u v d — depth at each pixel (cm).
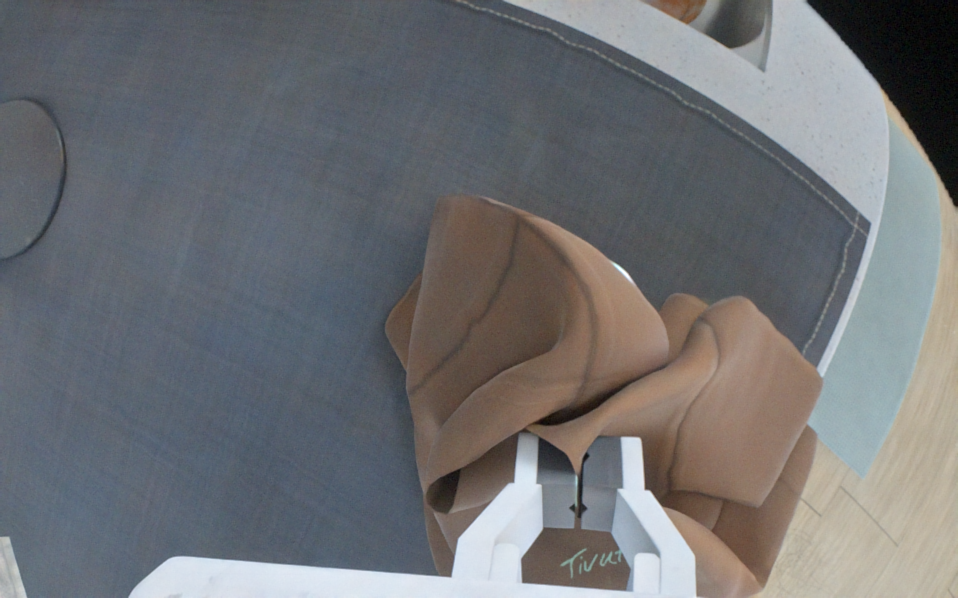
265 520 30.4
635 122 15.8
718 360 12.6
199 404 29.8
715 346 12.5
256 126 22.9
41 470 37.0
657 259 17.6
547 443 13.9
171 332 29.0
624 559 19.0
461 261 14.7
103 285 29.8
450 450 14.7
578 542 19.7
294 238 24.3
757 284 15.9
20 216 29.9
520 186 19.1
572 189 18.2
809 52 9.1
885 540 70.3
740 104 13.1
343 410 26.3
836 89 9.4
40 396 34.8
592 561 19.7
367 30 18.9
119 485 34.2
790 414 15.2
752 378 14.3
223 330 27.6
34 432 36.1
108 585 37.6
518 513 13.3
